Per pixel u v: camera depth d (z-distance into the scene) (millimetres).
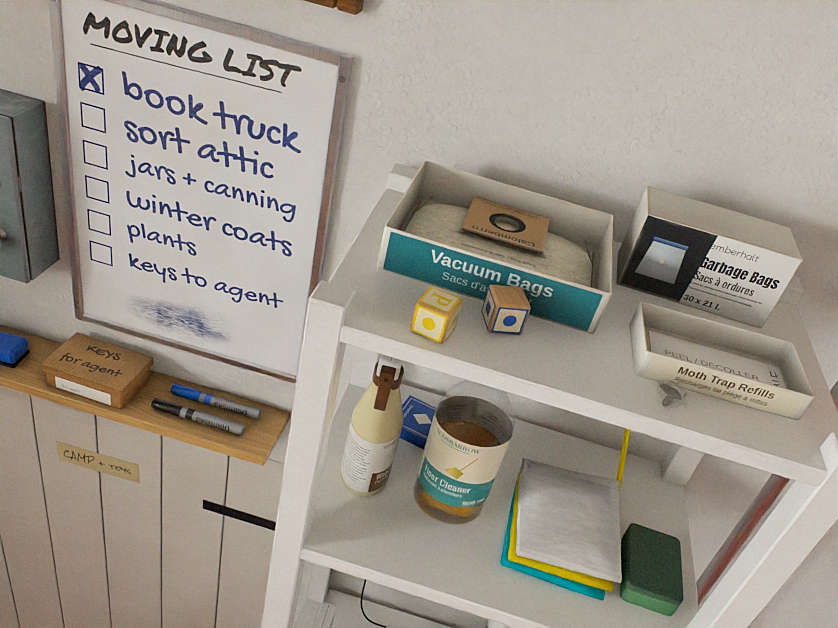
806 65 749
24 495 1460
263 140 914
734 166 820
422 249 698
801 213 833
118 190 1000
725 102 785
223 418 1132
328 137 893
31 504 1472
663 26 758
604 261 773
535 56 800
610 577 837
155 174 974
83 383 1088
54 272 1116
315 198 944
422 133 874
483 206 817
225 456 1273
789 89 765
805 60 747
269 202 961
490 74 820
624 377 664
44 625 1735
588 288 681
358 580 1380
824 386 721
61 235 1074
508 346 665
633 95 801
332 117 875
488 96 834
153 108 921
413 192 812
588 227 835
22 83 949
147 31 868
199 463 1297
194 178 965
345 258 727
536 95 822
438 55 821
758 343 723
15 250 1008
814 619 1186
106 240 1052
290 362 1108
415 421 991
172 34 863
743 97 779
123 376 1099
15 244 1002
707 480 1075
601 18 766
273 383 1150
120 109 932
